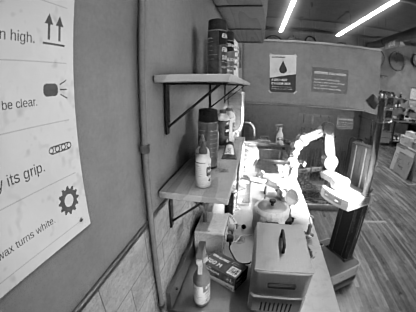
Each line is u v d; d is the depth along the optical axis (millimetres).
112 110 401
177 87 732
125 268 457
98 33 334
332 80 3390
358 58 3196
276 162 2365
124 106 439
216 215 1105
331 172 1694
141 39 441
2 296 179
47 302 247
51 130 262
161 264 667
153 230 560
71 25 269
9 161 204
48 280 255
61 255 284
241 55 3400
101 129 374
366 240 2319
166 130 647
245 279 867
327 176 1684
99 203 377
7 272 191
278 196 1533
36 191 242
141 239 533
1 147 193
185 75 528
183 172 764
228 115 1113
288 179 1663
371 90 3273
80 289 317
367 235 2407
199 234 978
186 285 842
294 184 1784
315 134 1672
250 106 3781
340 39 6652
